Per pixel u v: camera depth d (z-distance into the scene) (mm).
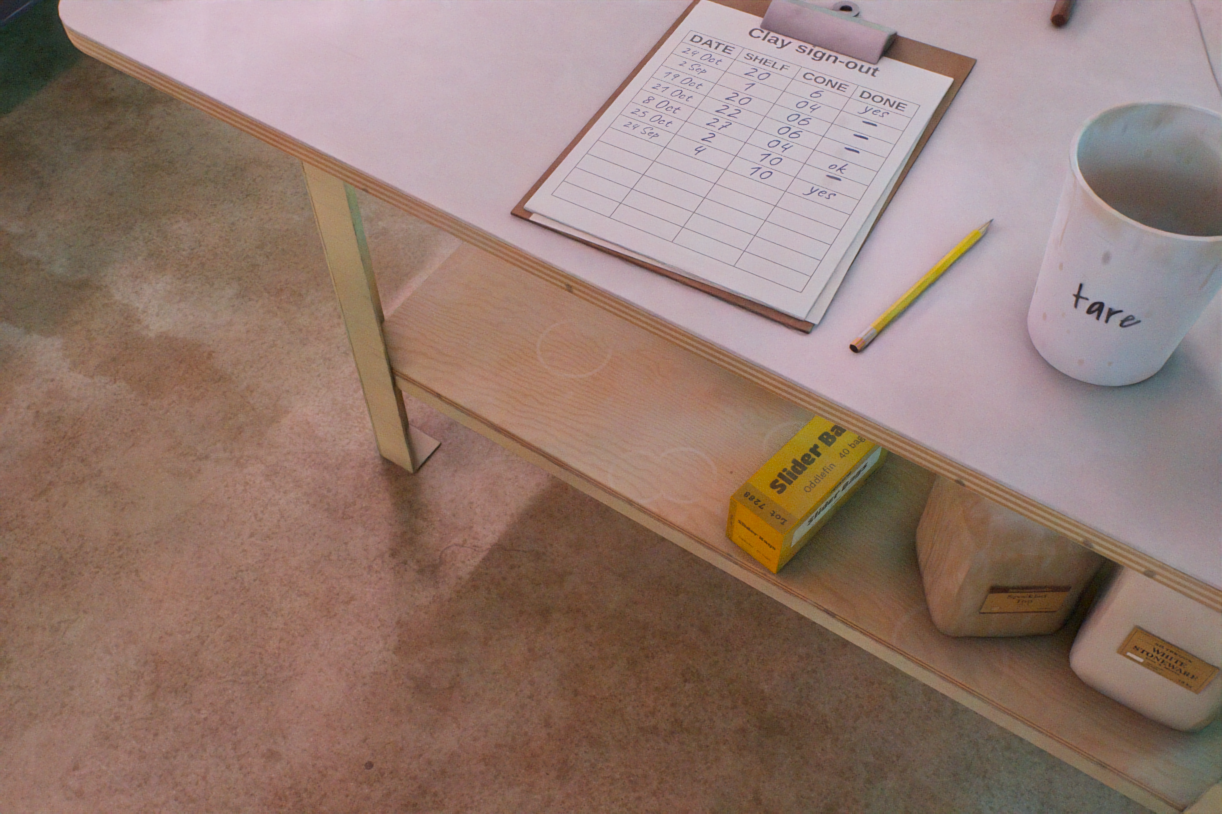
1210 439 741
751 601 1647
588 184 877
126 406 1865
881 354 785
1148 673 1217
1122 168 747
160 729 1551
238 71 970
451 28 1000
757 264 827
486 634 1624
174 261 2049
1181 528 704
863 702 1558
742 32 981
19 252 2066
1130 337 723
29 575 1689
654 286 824
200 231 2091
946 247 842
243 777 1512
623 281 827
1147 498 716
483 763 1518
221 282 2018
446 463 1792
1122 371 751
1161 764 1255
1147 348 732
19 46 2407
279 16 1013
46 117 2277
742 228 848
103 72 2355
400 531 1722
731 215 856
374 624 1635
